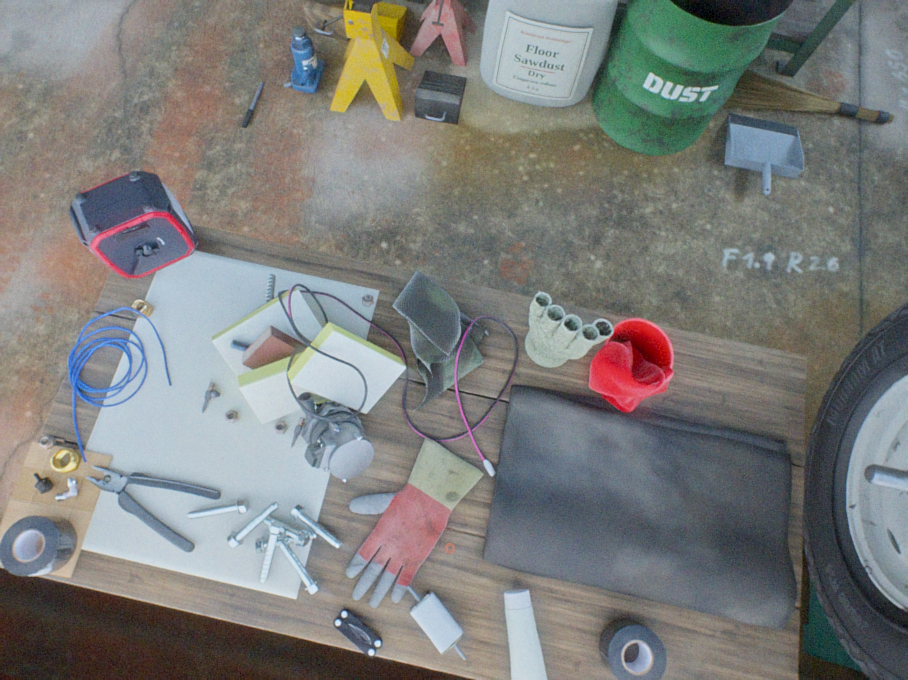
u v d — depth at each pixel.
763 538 0.929
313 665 1.586
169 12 2.234
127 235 0.881
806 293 1.969
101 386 0.991
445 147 2.094
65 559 0.890
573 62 1.925
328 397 0.925
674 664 0.893
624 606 0.915
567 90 2.043
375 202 2.018
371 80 2.024
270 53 2.192
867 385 1.251
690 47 1.672
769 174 2.040
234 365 0.954
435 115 2.096
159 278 1.053
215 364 1.009
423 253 1.966
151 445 0.964
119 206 0.889
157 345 1.016
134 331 1.022
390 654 0.884
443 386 0.993
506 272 1.955
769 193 2.081
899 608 1.077
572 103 2.129
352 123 2.111
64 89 2.114
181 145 2.060
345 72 2.016
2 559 0.855
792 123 2.176
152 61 2.164
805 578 1.695
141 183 0.902
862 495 1.256
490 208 2.026
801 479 0.984
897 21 2.342
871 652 1.090
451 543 0.934
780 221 2.049
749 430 1.006
